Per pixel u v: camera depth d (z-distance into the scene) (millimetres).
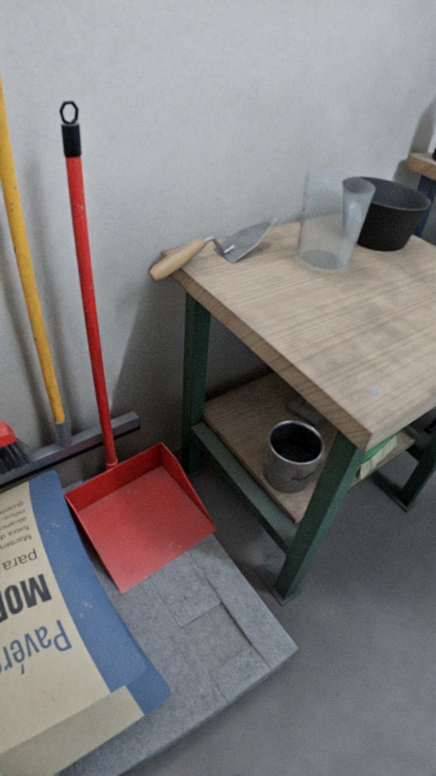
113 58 556
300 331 634
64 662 566
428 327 673
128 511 993
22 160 576
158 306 890
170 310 915
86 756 645
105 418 868
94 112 590
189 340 896
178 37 583
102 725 634
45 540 713
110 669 572
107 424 881
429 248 900
